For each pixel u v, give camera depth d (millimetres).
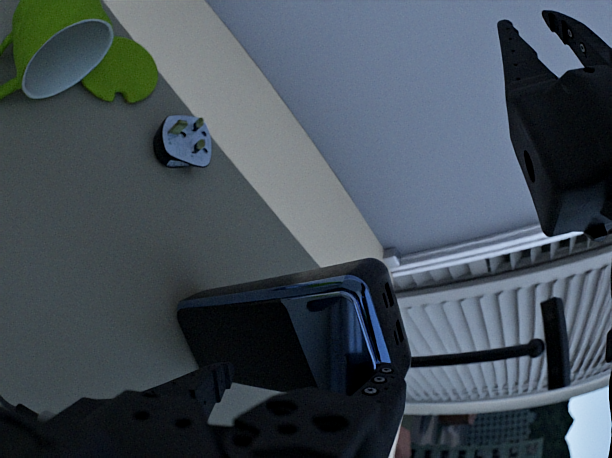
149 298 194
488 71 289
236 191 294
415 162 423
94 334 151
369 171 460
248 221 299
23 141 124
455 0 238
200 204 253
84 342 144
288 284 140
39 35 81
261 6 306
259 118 353
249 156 322
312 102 400
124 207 192
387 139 410
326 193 444
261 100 365
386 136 407
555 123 51
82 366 137
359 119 400
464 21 254
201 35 293
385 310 124
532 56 66
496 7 223
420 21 274
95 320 155
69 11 88
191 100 266
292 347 137
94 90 169
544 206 61
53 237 141
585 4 140
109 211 181
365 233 525
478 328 847
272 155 357
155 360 183
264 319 143
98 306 160
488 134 350
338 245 436
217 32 318
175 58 255
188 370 203
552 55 231
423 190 455
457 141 376
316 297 121
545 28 210
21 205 123
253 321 148
